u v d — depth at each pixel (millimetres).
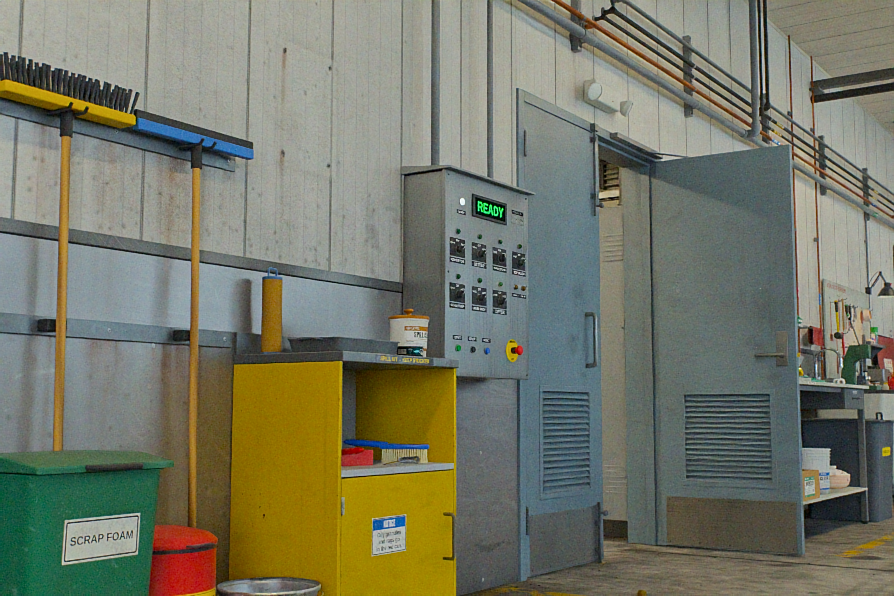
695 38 6782
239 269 3395
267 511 3212
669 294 5983
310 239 3680
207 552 2665
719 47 7134
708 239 5887
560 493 4979
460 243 4073
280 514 3181
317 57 3766
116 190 3020
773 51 8101
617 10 5675
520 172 4855
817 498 6214
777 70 8155
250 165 3463
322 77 3782
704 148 6799
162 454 3100
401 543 3293
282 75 3612
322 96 3776
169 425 3127
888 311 10709
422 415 3639
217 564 3248
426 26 4330
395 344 3384
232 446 3317
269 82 3558
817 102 8840
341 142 3847
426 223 4054
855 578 4773
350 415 3779
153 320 3101
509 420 4677
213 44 3360
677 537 5832
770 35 8063
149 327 3072
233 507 3292
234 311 3367
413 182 4107
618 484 6326
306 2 3735
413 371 3677
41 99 2734
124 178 3046
